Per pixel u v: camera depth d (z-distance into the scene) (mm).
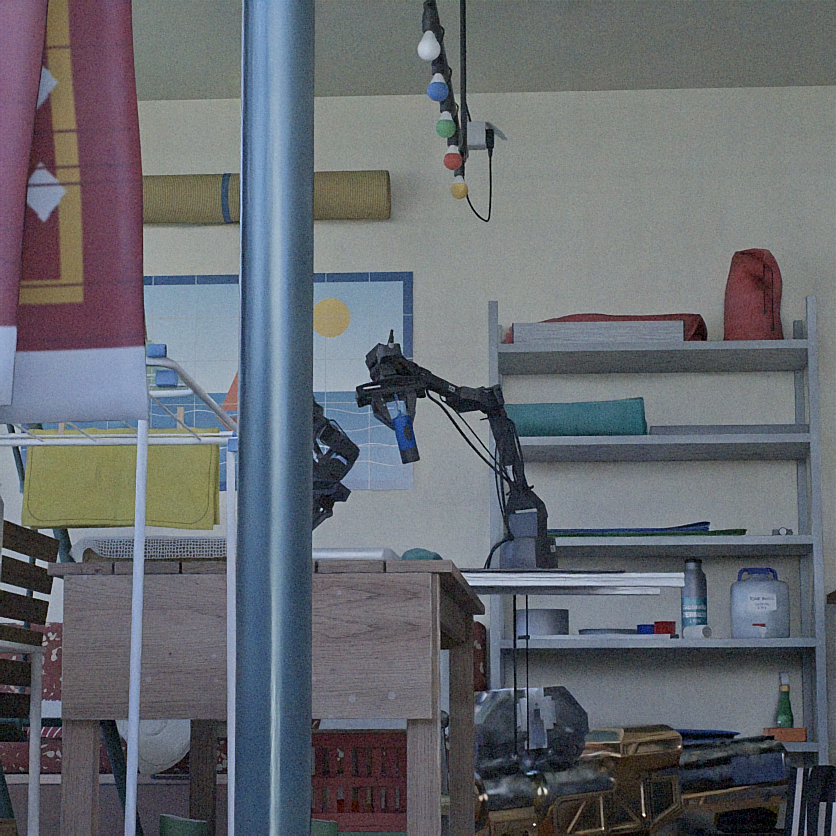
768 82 7473
